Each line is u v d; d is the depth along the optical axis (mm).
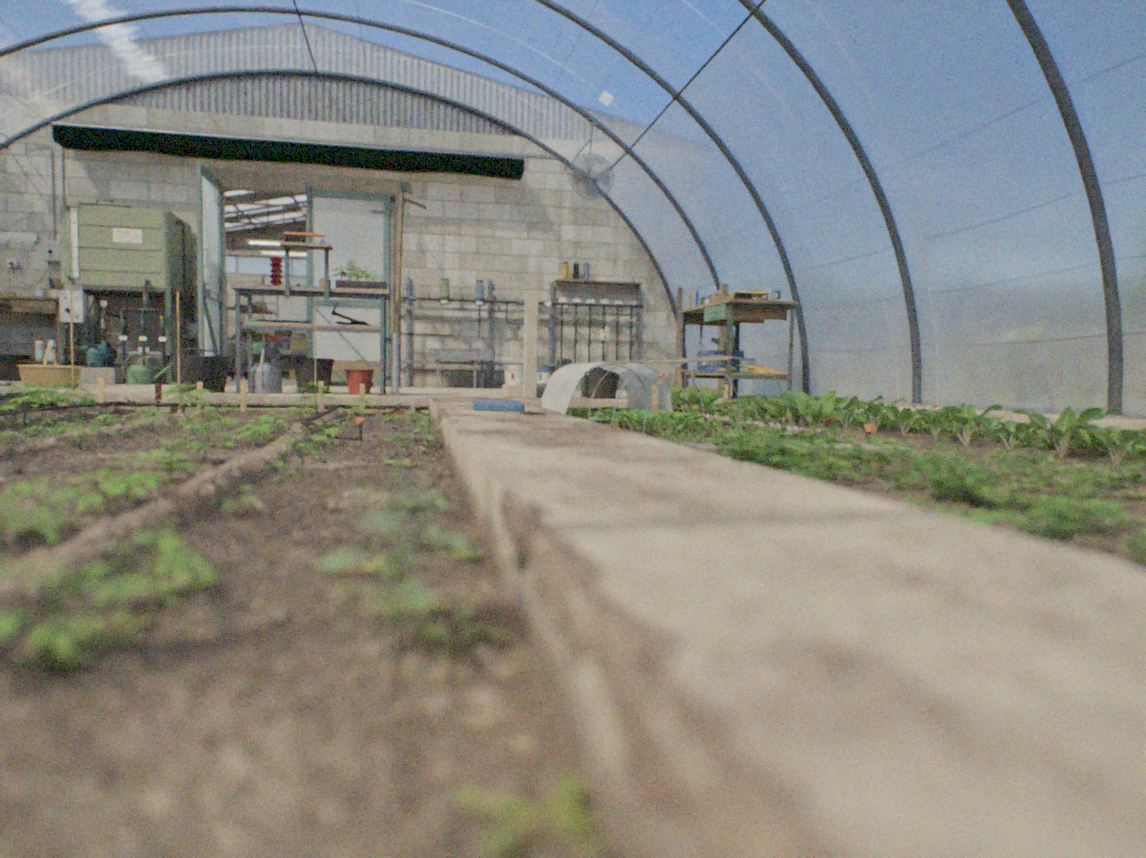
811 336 7036
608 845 514
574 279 9722
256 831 526
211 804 557
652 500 1140
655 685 453
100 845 503
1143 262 3823
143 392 5621
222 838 516
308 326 5793
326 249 5716
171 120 8995
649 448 1967
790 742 387
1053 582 711
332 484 2119
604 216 9961
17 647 865
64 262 8031
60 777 587
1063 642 548
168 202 9049
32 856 487
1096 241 3984
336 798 569
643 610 599
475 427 2620
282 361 17702
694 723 402
